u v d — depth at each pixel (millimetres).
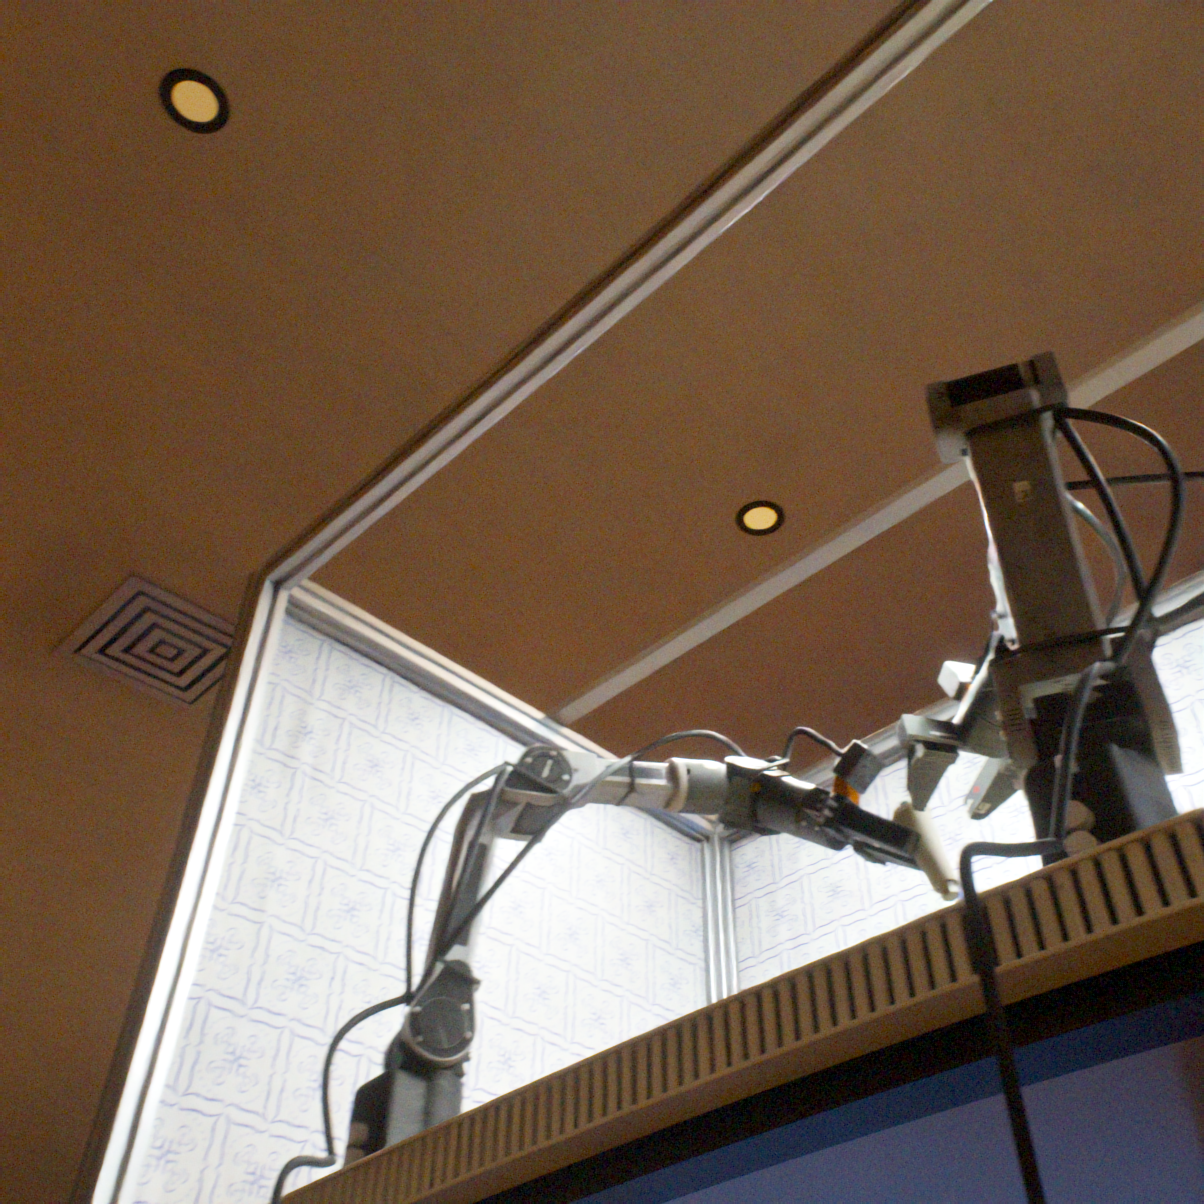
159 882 4876
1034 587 863
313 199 2812
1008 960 662
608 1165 847
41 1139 6584
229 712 1674
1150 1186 931
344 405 3216
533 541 3555
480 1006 1789
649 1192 844
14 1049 5866
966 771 2021
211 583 3693
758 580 1892
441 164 2747
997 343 3064
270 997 1572
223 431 3284
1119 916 632
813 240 2867
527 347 1561
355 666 1924
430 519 3498
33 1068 6008
